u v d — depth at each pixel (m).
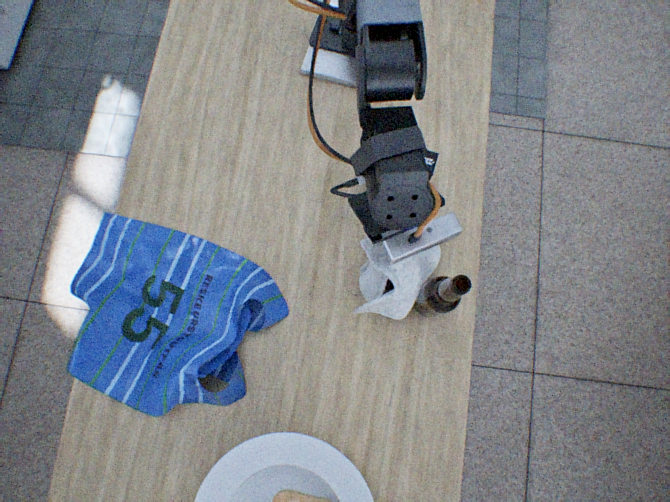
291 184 0.844
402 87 0.393
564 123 1.799
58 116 1.829
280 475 0.723
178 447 0.746
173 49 0.911
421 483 0.730
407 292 0.678
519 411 1.564
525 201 1.729
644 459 1.522
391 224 0.422
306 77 0.892
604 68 1.852
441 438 0.744
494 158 1.769
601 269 1.669
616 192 1.733
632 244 1.688
